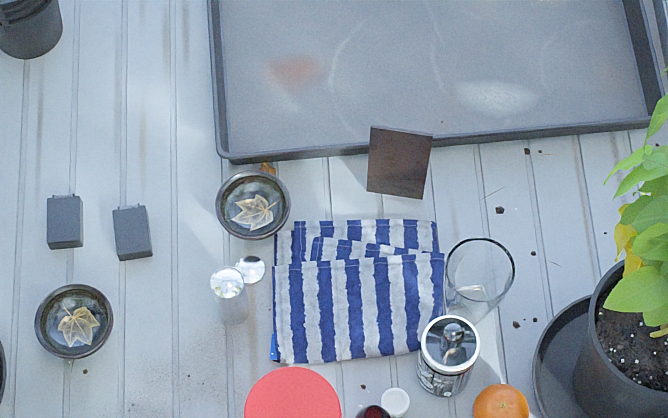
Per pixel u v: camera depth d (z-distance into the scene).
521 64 1.646
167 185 1.585
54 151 1.608
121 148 1.612
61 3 1.701
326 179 1.590
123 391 1.479
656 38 1.664
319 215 1.565
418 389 1.471
